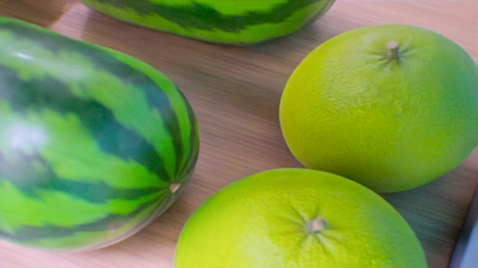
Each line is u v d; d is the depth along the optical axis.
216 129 0.498
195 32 0.474
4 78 0.329
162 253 0.435
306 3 0.448
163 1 0.451
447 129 0.366
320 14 0.480
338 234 0.278
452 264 0.424
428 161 0.383
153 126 0.338
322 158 0.399
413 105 0.353
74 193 0.318
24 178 0.313
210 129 0.498
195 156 0.384
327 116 0.373
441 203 0.459
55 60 0.340
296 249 0.273
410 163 0.382
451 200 0.460
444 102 0.358
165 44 0.553
